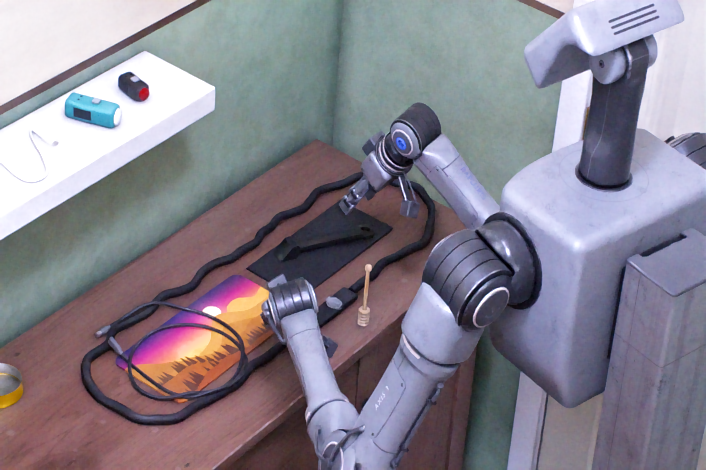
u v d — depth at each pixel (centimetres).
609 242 248.4
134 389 300.7
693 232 255.8
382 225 342.5
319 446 270.9
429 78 351.6
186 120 300.8
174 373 304.2
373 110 363.6
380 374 328.5
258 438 296.0
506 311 260.3
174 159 330.6
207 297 320.9
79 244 316.5
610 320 256.9
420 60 351.4
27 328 313.1
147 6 308.8
